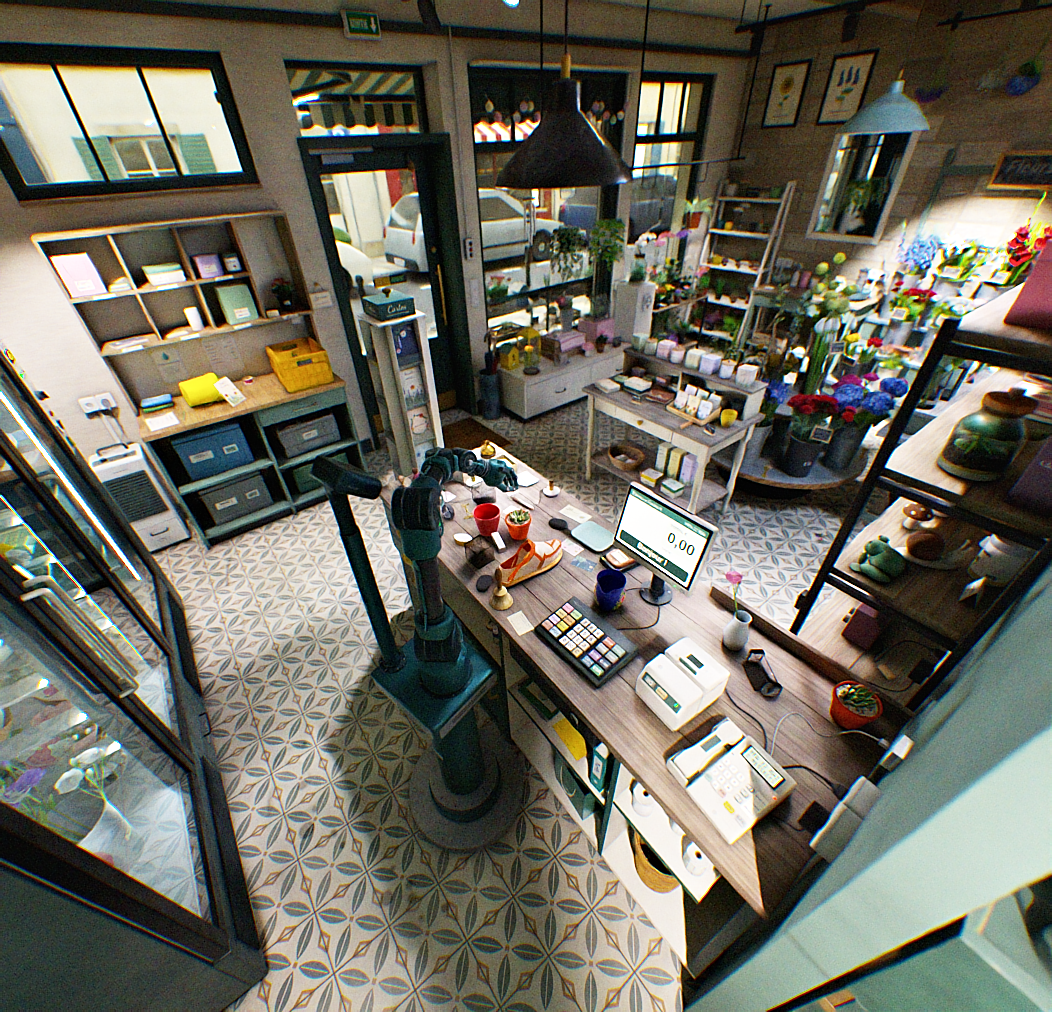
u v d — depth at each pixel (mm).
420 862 1802
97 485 2289
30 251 2520
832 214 4738
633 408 3036
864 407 2845
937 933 628
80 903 961
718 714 1262
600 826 1785
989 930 606
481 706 2296
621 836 1756
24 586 1213
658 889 1584
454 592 2136
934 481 1038
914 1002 678
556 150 925
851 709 1176
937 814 513
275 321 3136
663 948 1582
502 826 1845
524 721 2097
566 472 3899
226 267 3025
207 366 3216
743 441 2997
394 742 2173
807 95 4548
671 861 1308
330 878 1774
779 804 1087
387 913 1686
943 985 624
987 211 3914
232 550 3294
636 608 1559
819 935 762
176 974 1253
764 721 1241
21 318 2616
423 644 1354
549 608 1574
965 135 3848
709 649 1423
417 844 1850
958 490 1009
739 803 1060
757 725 1234
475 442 4355
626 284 4746
